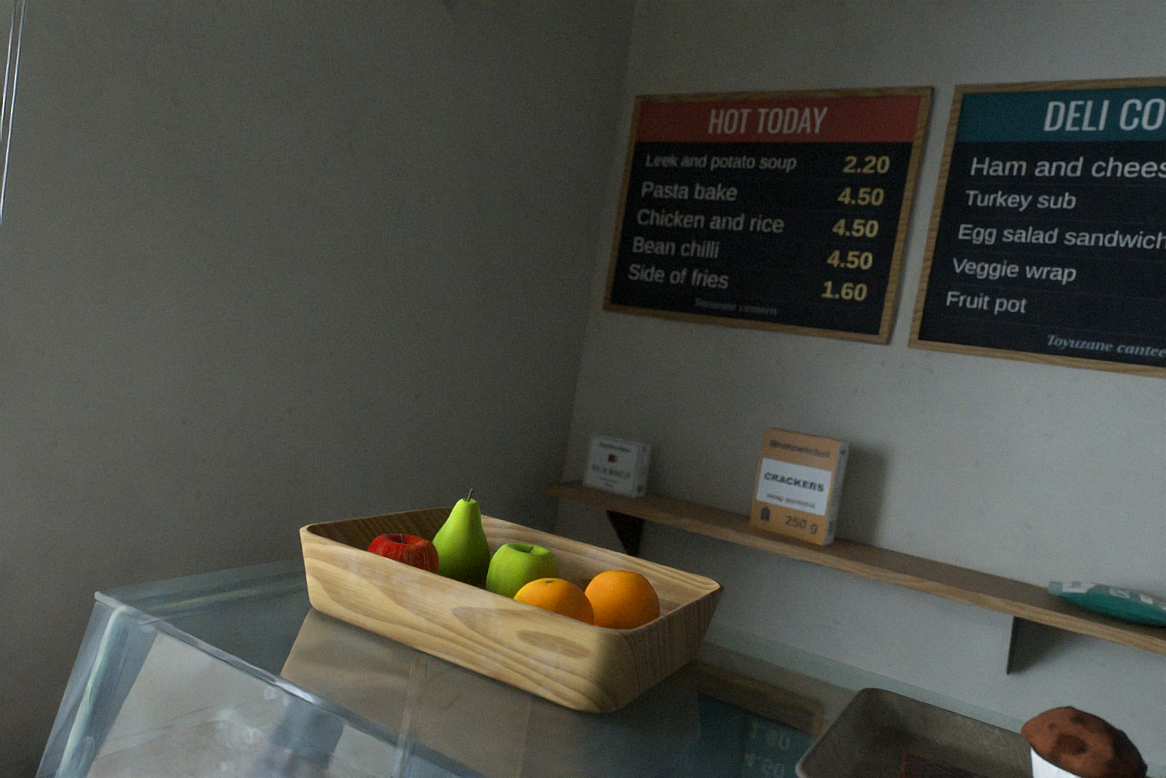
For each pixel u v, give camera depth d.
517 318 1.968
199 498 1.323
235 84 1.264
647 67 2.177
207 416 1.311
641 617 0.786
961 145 1.777
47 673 1.168
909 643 1.809
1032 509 1.703
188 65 1.199
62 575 1.162
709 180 2.059
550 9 1.890
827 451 1.753
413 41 1.554
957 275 1.771
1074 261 1.667
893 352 1.846
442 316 1.741
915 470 1.815
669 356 2.116
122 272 1.165
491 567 0.861
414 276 1.652
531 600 0.721
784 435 1.805
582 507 2.227
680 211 2.095
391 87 1.526
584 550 0.920
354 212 1.497
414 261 1.646
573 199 2.091
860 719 0.708
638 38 2.193
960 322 1.765
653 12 2.174
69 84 1.073
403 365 1.665
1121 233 1.630
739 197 2.019
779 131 1.975
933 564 1.738
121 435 1.200
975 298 1.752
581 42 2.014
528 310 2.001
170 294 1.228
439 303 1.727
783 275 1.957
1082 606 1.495
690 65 2.116
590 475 2.035
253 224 1.327
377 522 0.898
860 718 0.709
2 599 1.103
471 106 1.716
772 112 1.985
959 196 1.775
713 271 2.045
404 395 1.682
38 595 1.140
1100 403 1.652
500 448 1.993
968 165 1.769
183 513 1.303
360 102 1.470
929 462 1.802
